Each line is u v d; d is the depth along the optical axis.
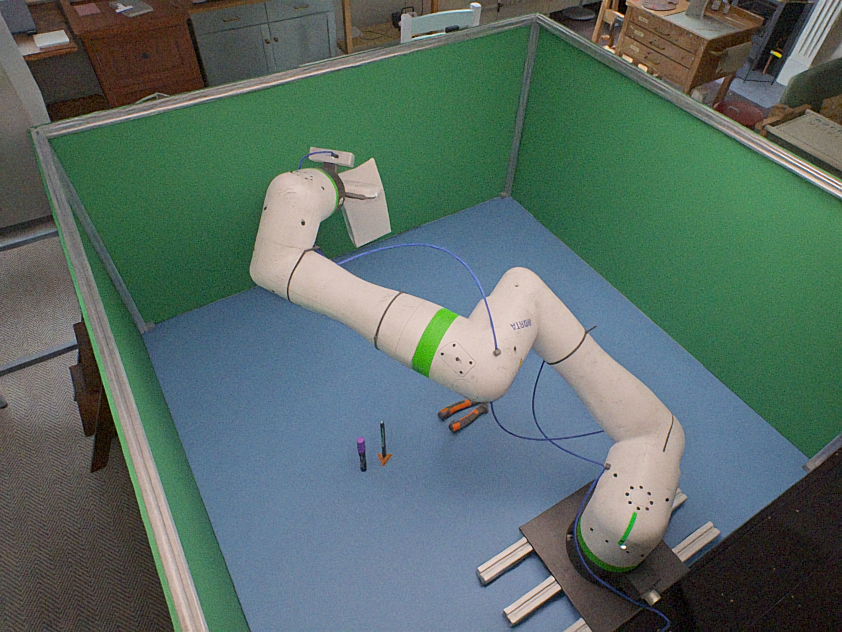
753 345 1.418
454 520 1.272
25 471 2.227
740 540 2.140
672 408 1.487
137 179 1.322
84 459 2.266
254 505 1.281
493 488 1.325
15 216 1.908
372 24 4.603
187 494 1.065
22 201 1.888
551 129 1.751
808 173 1.133
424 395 1.489
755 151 1.228
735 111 3.498
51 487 2.187
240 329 1.617
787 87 2.883
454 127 1.734
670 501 1.045
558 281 1.786
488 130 1.819
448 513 1.282
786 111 2.655
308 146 1.505
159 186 1.361
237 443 1.381
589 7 5.535
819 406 1.327
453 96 1.653
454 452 1.383
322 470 1.341
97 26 3.051
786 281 1.279
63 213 0.979
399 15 4.454
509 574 1.200
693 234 1.445
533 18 1.598
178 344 1.575
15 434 2.330
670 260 1.541
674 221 1.481
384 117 1.573
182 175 1.373
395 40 4.780
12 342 2.637
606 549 1.061
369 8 4.504
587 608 1.128
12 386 2.480
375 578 1.186
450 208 1.969
